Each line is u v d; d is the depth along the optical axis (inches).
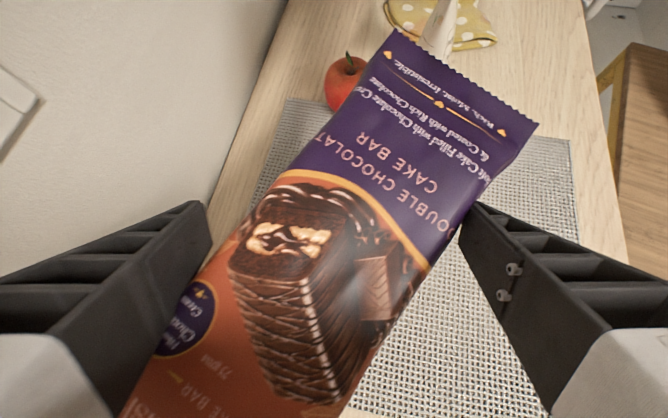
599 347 2.24
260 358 3.57
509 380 9.67
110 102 7.32
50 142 6.12
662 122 21.02
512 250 3.30
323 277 3.86
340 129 4.34
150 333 3.17
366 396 9.48
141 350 3.02
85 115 6.75
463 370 9.68
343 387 3.60
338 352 3.70
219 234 11.51
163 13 8.51
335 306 3.80
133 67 7.81
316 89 14.28
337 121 4.38
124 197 8.23
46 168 6.13
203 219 4.34
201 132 11.33
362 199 4.10
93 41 6.65
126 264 2.86
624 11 70.36
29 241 6.04
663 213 18.39
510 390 9.56
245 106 14.63
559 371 2.64
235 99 13.52
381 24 16.01
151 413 3.39
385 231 4.07
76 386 2.27
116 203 8.00
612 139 21.70
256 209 4.02
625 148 20.18
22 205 5.81
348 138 4.32
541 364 2.87
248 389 3.47
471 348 9.95
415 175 4.27
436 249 4.09
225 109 12.79
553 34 15.77
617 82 23.93
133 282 2.90
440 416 9.20
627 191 18.95
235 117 13.80
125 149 8.00
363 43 15.46
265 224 3.94
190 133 10.67
